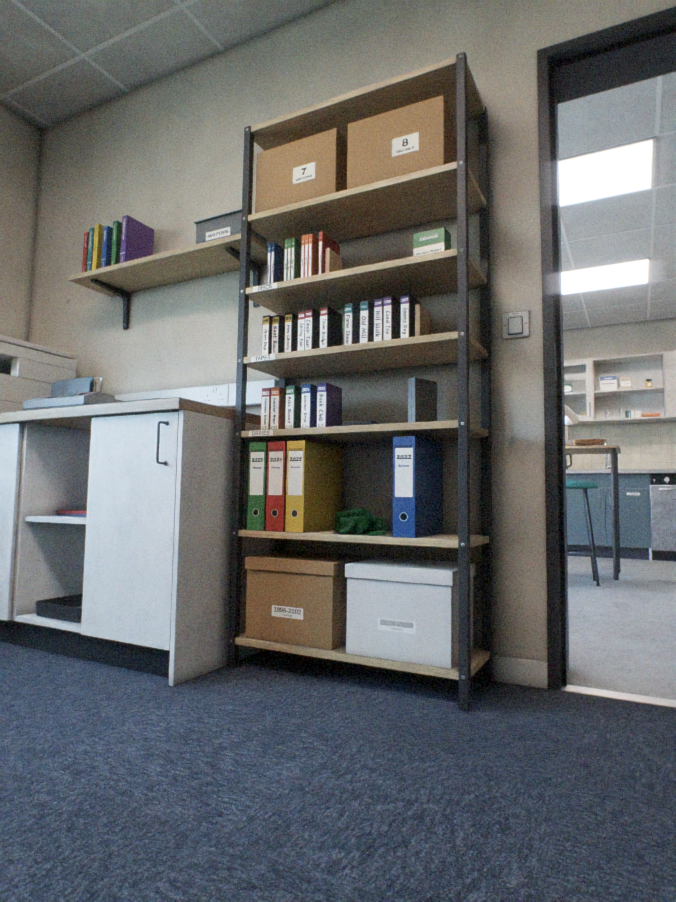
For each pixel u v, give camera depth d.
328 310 1.984
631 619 2.820
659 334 6.373
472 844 0.954
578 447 4.414
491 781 1.172
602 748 1.335
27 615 2.144
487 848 0.944
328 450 2.026
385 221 2.054
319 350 1.881
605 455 6.443
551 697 1.682
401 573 1.699
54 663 1.943
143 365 2.680
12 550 2.149
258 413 2.354
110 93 2.905
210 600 1.897
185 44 2.581
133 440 1.897
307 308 2.188
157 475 1.834
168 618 1.764
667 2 1.768
